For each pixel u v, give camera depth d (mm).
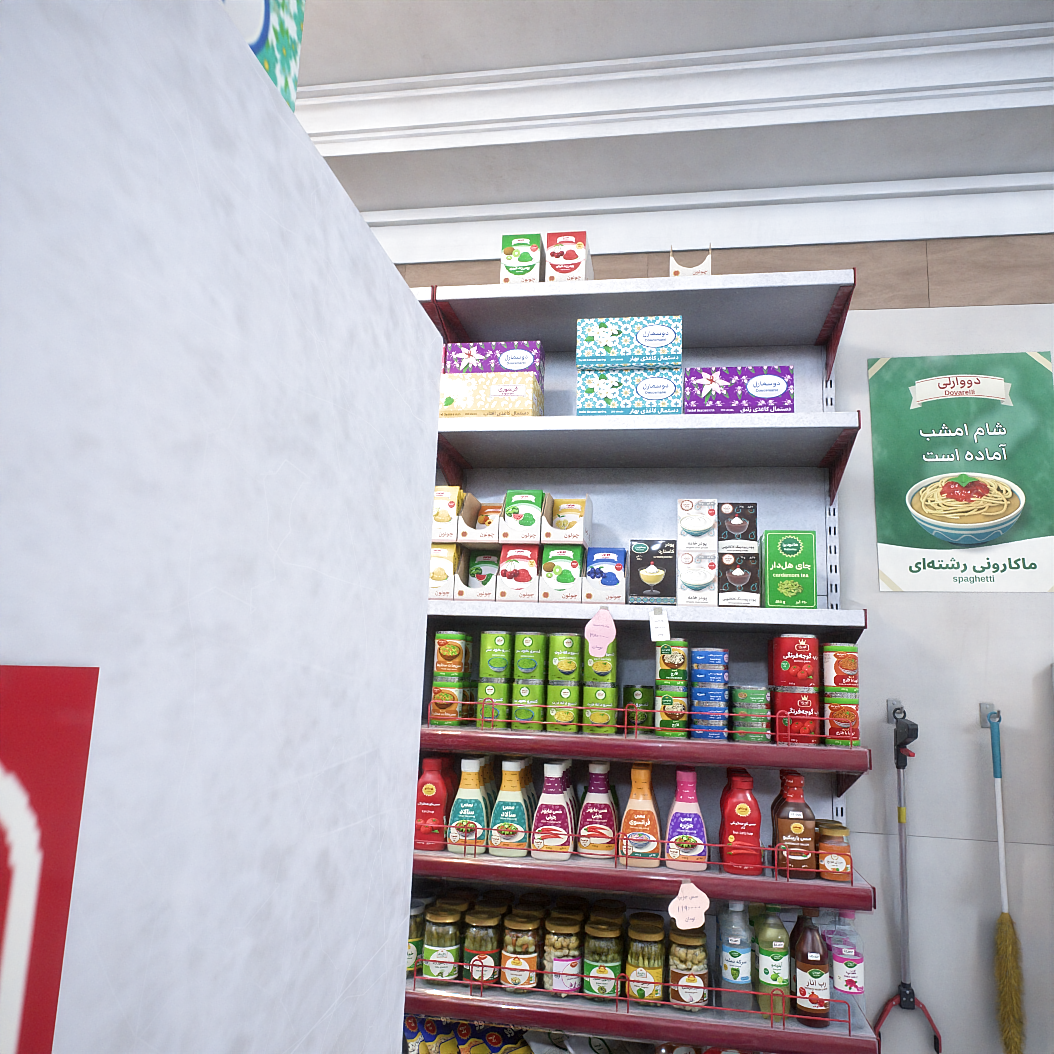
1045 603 2088
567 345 2303
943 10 1890
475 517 2119
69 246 75
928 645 2116
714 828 2068
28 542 70
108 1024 81
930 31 1952
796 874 1716
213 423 98
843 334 2291
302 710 123
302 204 121
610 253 2438
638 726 1802
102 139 79
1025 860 1996
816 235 2340
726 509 1892
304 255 122
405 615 170
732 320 2103
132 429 83
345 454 138
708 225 2399
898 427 2221
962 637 2106
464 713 1972
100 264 79
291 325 118
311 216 124
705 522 1859
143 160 85
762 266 2363
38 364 71
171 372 90
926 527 2164
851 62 2014
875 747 2094
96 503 78
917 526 2168
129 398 83
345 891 140
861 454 2226
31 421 70
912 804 2057
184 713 93
